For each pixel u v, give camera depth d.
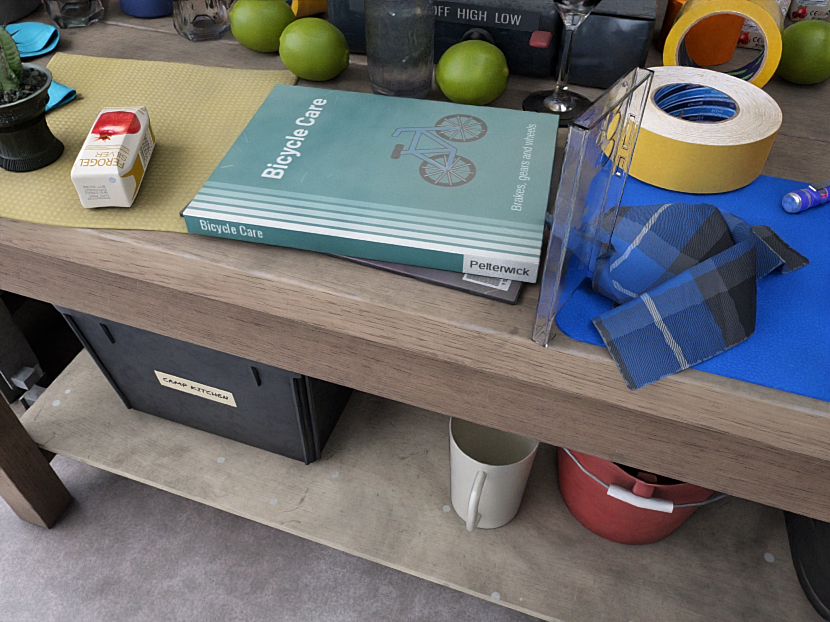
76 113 0.690
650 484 0.869
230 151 0.596
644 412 0.539
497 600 1.027
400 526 1.104
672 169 0.578
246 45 0.760
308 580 1.235
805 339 0.477
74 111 0.693
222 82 0.734
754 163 0.581
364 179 0.568
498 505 1.039
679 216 0.504
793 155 0.638
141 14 0.839
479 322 0.492
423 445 1.210
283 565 1.254
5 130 0.591
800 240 0.550
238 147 0.601
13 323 1.391
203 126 0.673
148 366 1.108
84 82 0.734
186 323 0.669
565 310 0.496
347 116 0.637
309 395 1.021
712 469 0.559
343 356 0.621
